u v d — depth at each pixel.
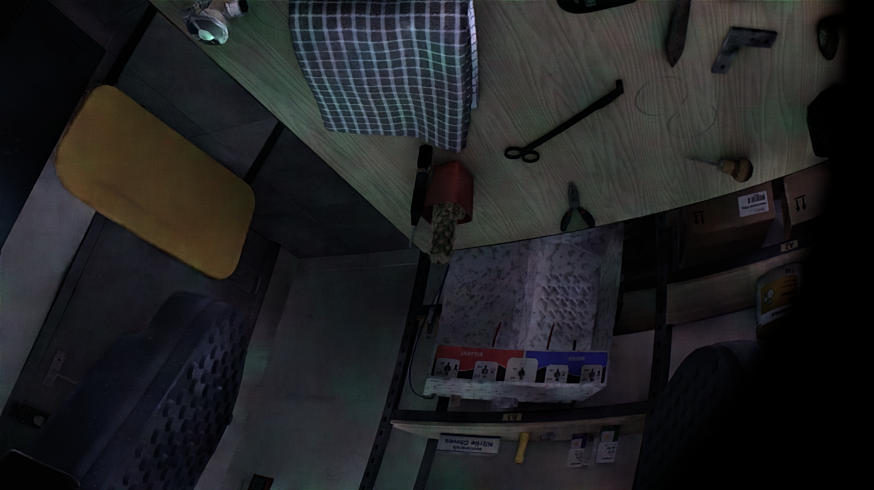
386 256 2.526
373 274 2.523
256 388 2.500
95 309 2.127
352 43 0.456
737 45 0.357
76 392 0.076
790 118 0.373
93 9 1.913
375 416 1.977
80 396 0.075
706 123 0.438
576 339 1.182
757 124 0.403
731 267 0.982
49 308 2.007
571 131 0.530
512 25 0.465
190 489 0.089
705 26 0.368
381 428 1.526
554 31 0.450
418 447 1.738
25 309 1.946
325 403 2.191
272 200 2.504
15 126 1.612
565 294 1.230
